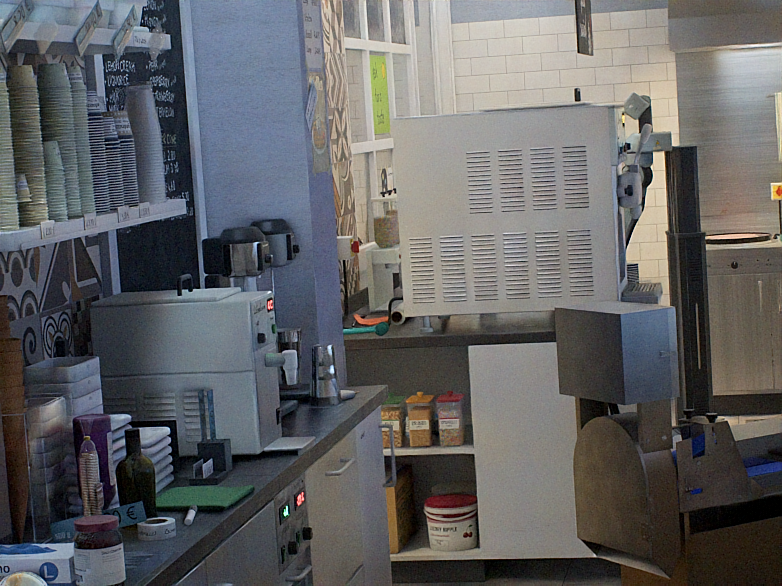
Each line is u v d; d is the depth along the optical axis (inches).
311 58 222.82
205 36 219.18
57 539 146.36
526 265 264.01
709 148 410.84
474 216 264.75
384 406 286.71
